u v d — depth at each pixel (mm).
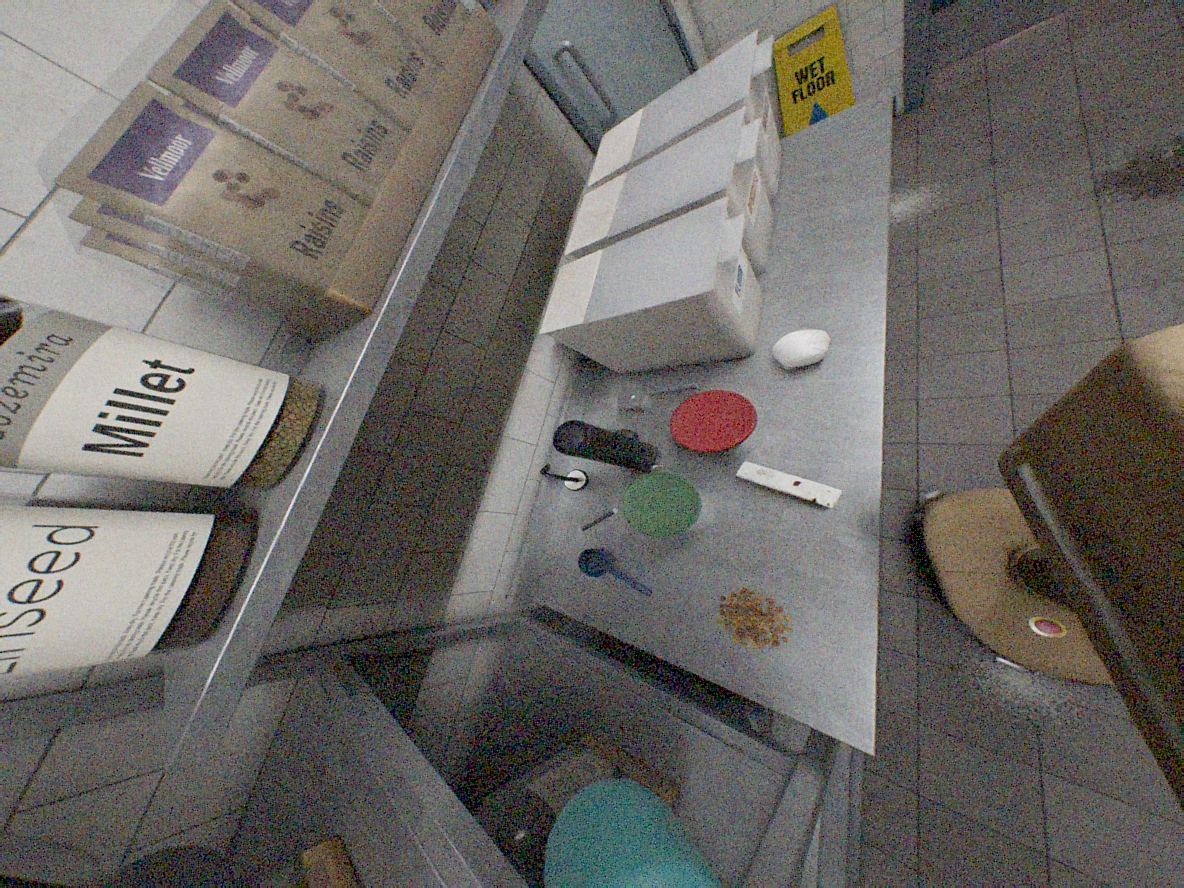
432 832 278
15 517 229
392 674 591
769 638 508
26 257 340
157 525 271
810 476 550
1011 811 826
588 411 898
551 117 845
